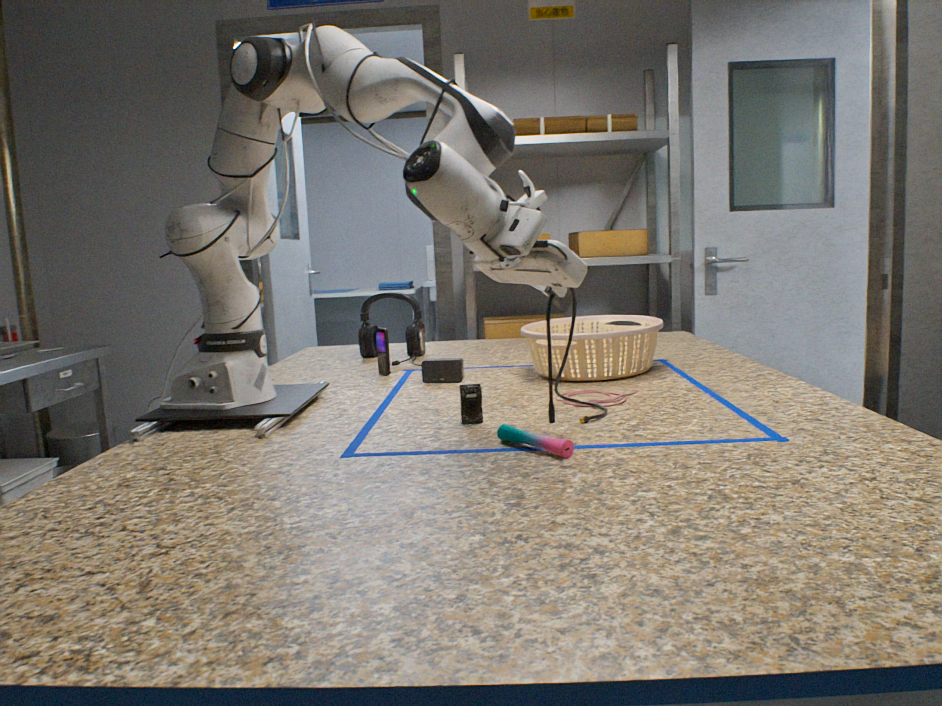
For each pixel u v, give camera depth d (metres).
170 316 3.043
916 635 0.494
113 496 0.895
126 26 2.863
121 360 3.079
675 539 0.689
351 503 0.836
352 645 0.526
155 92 2.901
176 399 1.329
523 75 2.853
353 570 0.655
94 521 0.807
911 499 0.754
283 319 3.297
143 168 2.950
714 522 0.726
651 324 1.708
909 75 1.235
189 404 1.301
